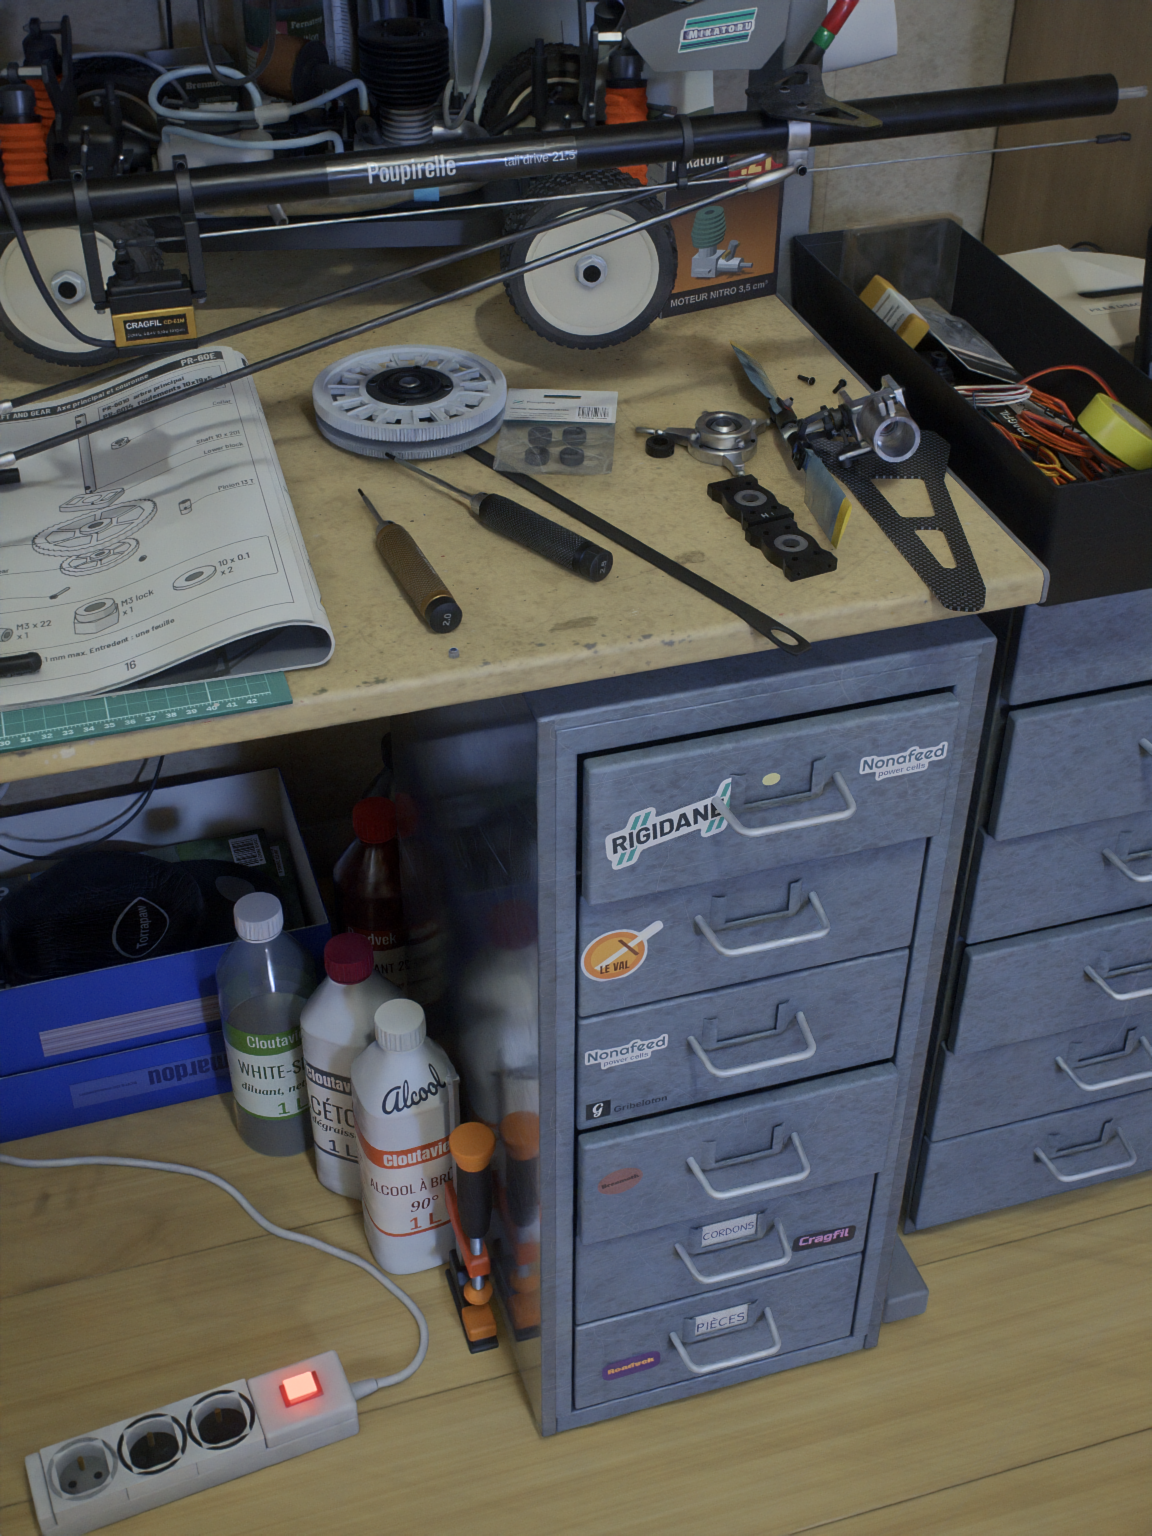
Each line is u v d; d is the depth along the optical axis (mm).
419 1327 1522
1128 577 1120
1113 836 1347
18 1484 1416
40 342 1181
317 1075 1547
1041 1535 1387
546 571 1042
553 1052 1185
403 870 1606
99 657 956
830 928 1147
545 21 1412
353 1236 1602
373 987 1519
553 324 1202
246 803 1851
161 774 1844
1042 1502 1408
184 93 1375
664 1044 1211
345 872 1662
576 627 997
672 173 1249
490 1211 1422
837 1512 1401
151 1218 1616
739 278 1321
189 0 1435
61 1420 1459
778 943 1133
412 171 936
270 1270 1573
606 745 1050
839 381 1225
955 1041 1419
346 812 1941
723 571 1043
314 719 953
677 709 1051
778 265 1363
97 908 1765
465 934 1364
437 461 1143
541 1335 1358
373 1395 1478
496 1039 1318
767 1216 1355
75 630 978
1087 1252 1592
